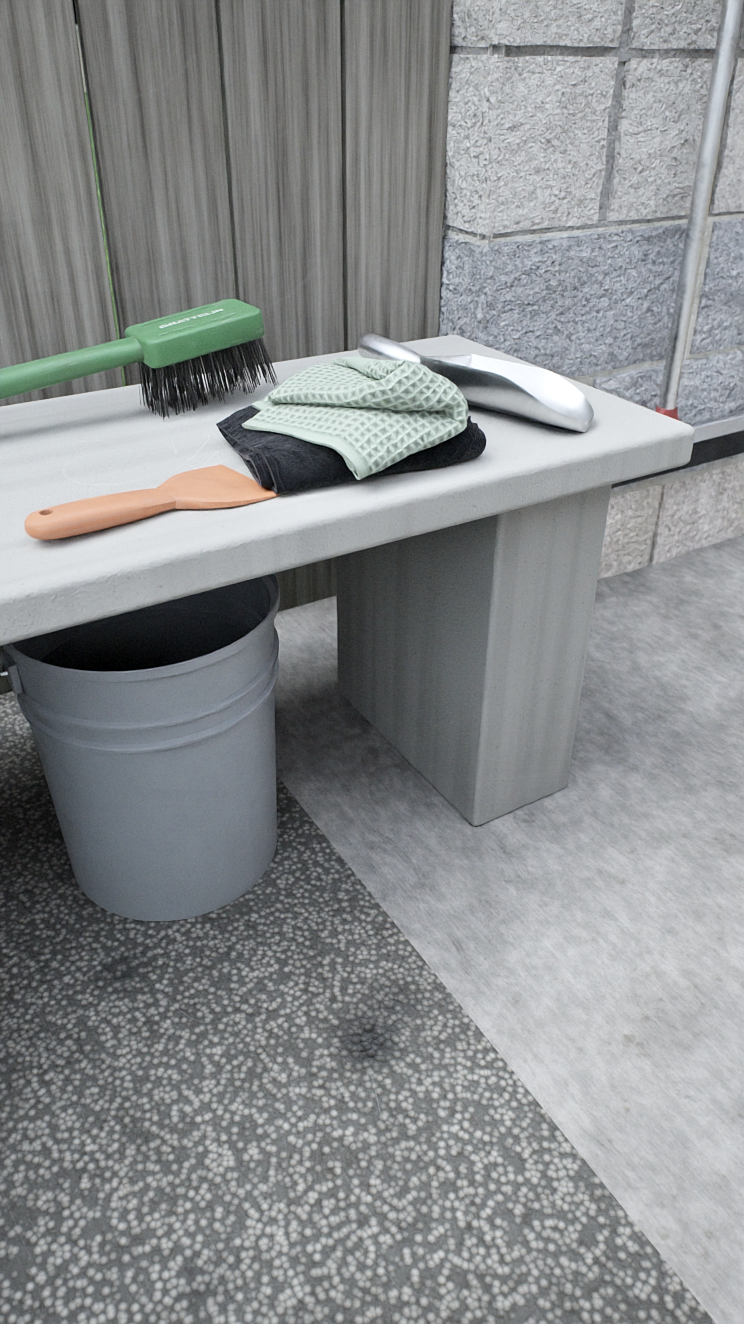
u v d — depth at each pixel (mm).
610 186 1241
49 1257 696
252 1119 789
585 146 1183
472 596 950
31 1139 773
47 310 1022
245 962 925
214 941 946
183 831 901
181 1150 766
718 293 1418
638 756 1195
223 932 956
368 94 1091
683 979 909
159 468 802
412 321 1263
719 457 1518
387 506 749
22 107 922
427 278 1245
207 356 946
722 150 1303
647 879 1018
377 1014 875
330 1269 691
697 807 1115
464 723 1034
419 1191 739
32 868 1029
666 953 935
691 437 897
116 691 798
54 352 1047
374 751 1202
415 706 1122
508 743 1039
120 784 858
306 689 1317
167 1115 791
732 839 1070
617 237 1273
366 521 745
